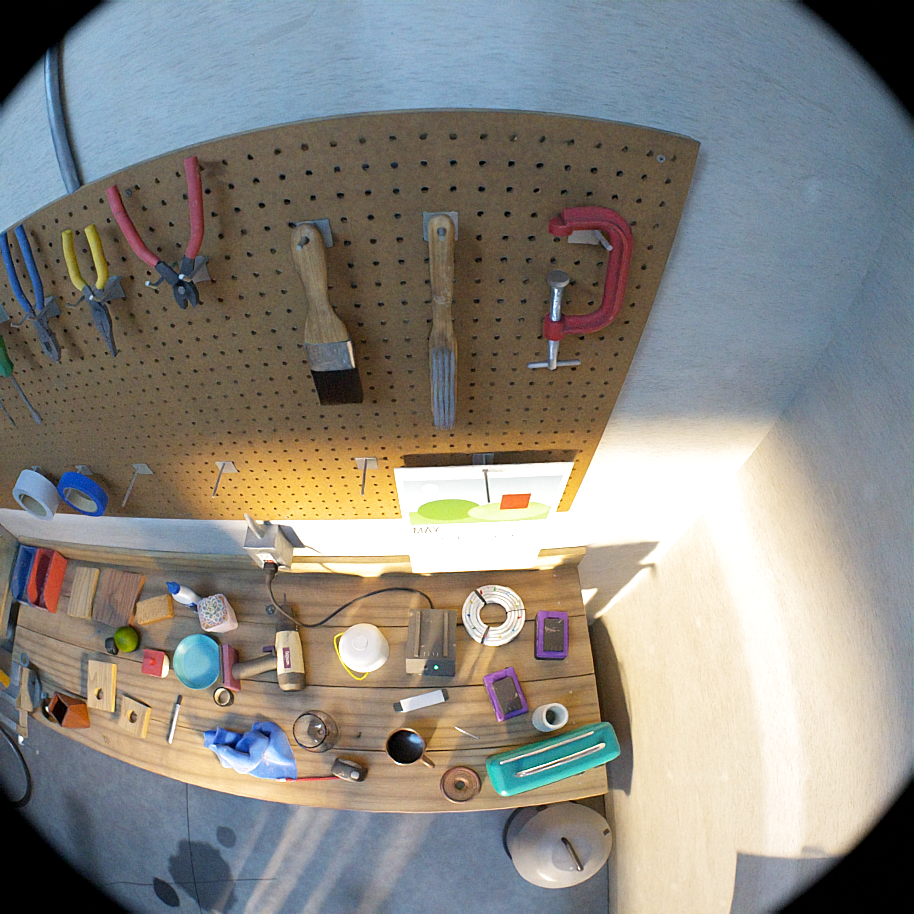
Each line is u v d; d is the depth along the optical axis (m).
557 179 0.352
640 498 0.881
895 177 0.276
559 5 0.231
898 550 0.384
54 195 0.298
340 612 1.040
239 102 0.286
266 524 0.898
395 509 0.812
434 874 1.212
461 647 0.994
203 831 1.218
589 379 0.563
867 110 0.217
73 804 1.076
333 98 0.300
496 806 0.765
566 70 0.284
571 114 0.317
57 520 0.901
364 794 0.777
